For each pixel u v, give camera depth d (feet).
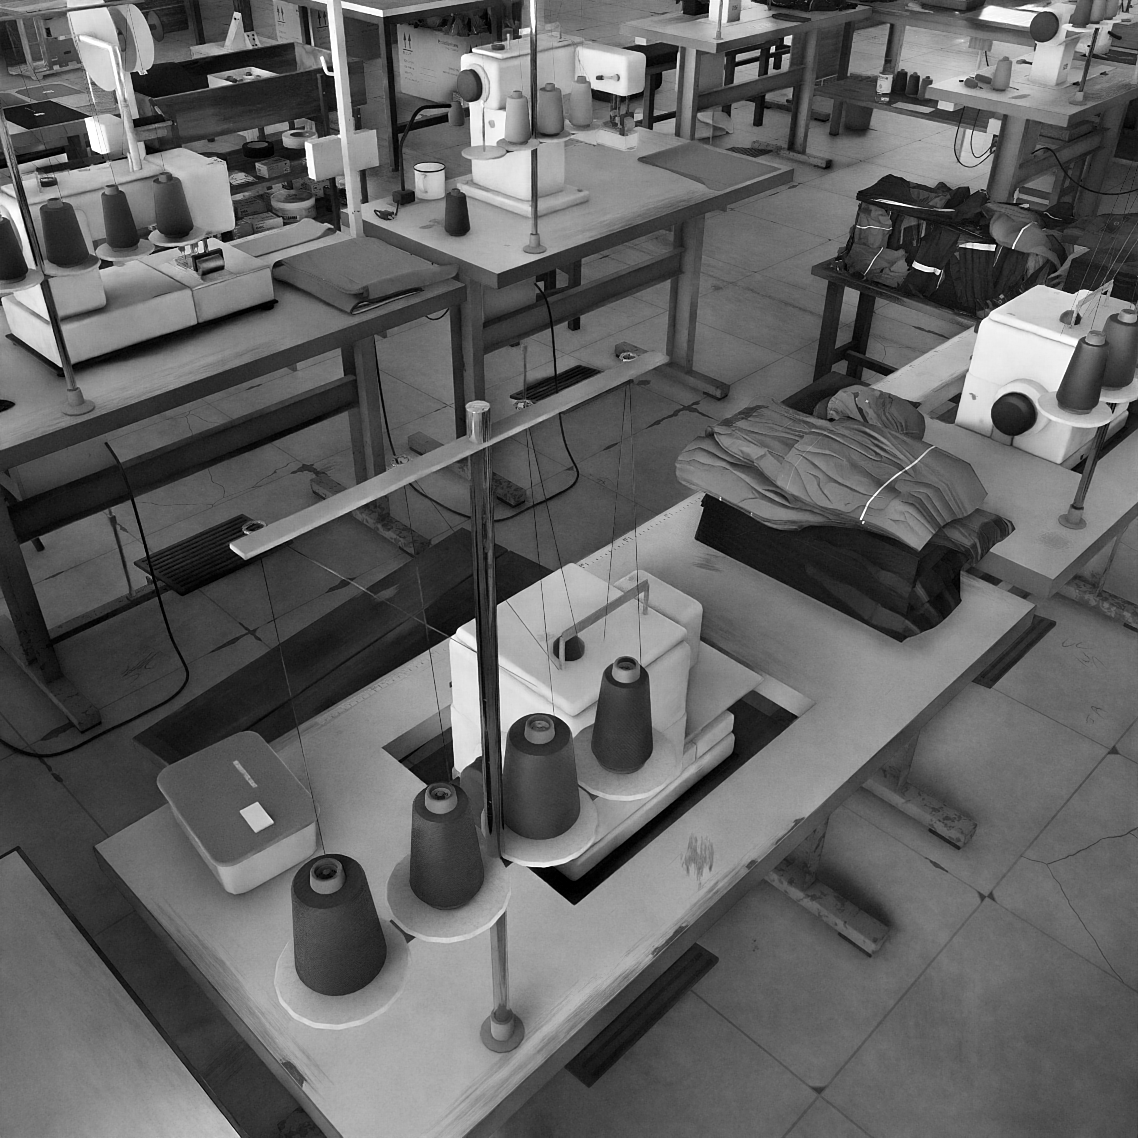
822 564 5.426
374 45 25.352
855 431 5.238
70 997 3.754
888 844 7.462
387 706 4.897
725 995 6.550
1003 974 6.682
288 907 4.051
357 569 9.864
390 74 18.011
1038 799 7.795
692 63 16.733
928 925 6.953
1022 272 10.291
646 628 4.295
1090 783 7.920
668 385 12.743
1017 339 6.663
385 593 7.161
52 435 6.798
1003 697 8.626
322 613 9.364
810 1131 5.914
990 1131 5.924
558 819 3.111
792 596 5.559
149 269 8.003
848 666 5.142
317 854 4.245
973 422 7.095
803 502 5.209
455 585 7.247
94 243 13.875
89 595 9.526
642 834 4.648
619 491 10.934
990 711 8.499
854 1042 6.322
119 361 7.562
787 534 5.509
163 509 10.595
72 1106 3.456
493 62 9.532
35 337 7.414
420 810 2.829
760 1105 6.024
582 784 3.355
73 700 8.275
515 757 3.014
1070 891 7.171
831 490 5.033
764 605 5.498
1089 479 5.929
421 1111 3.455
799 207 17.672
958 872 7.283
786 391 12.656
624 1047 5.848
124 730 8.240
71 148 13.206
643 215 9.997
